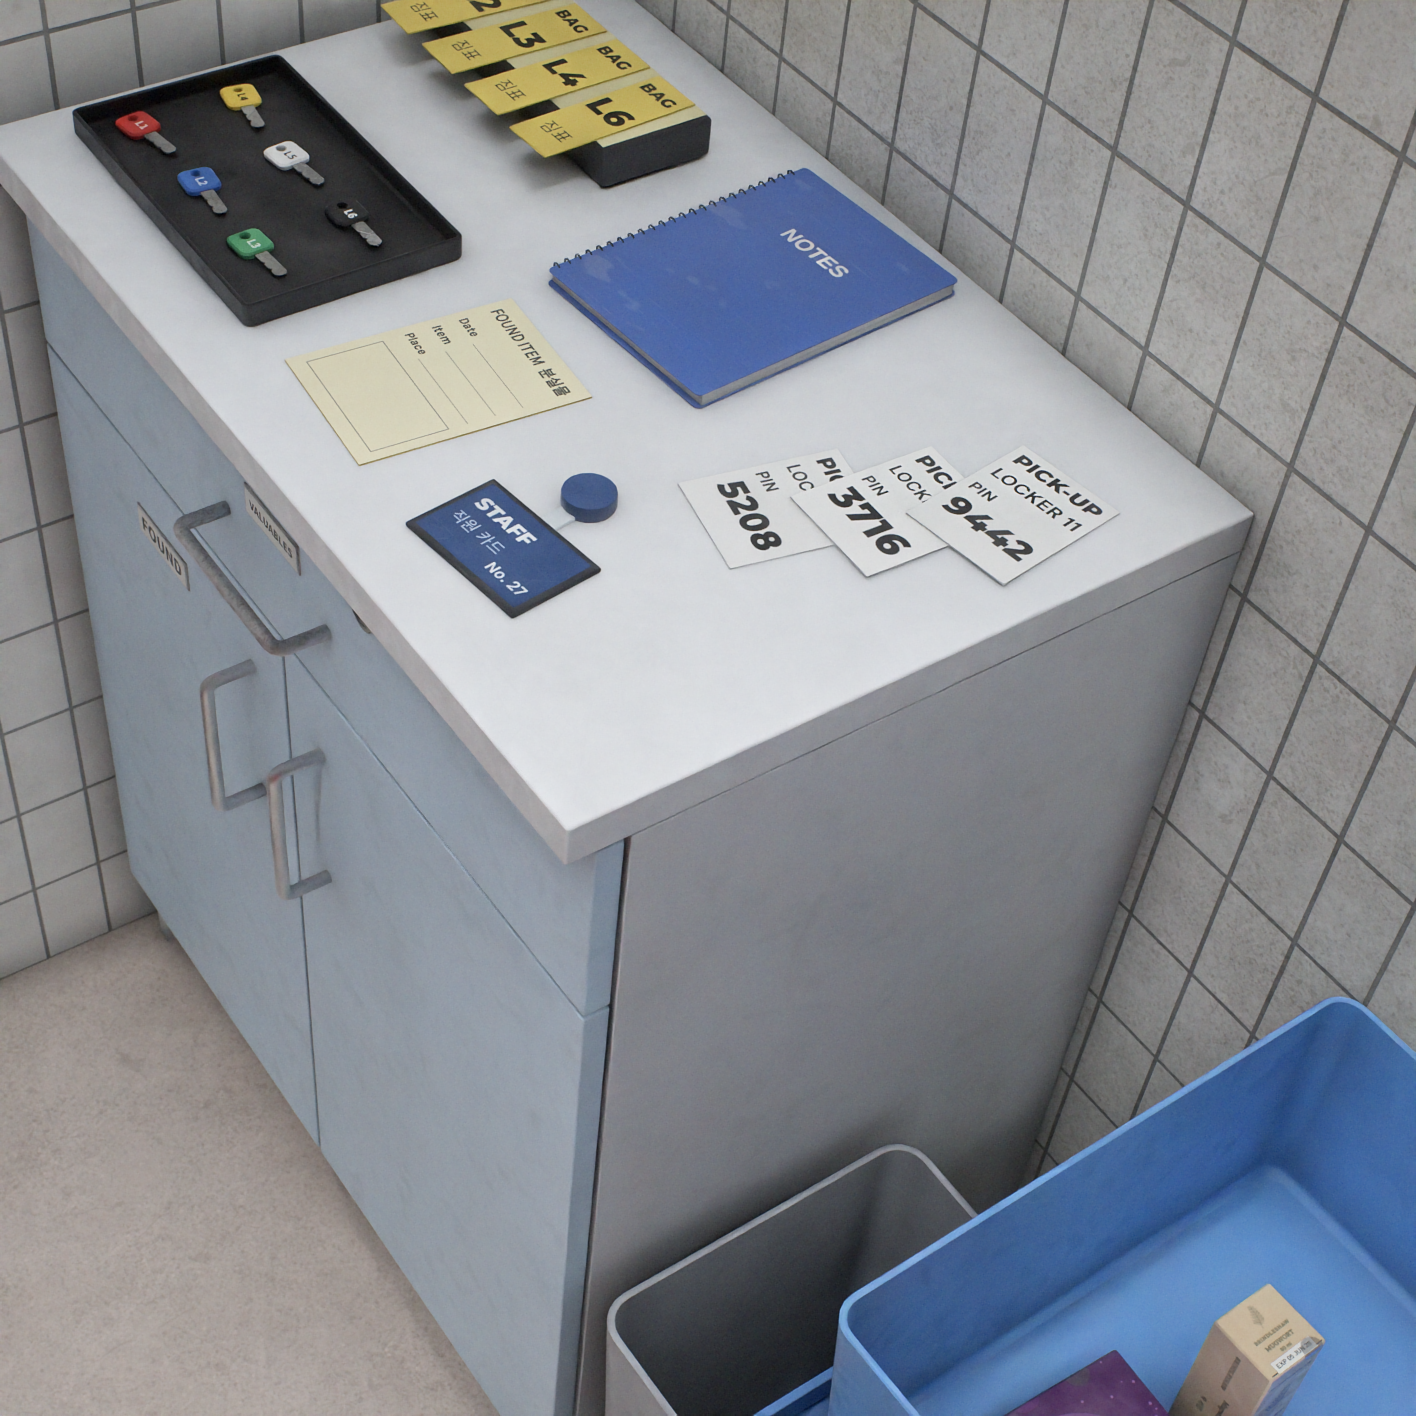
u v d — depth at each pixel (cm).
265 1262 196.6
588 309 143.5
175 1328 191.8
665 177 154.4
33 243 158.9
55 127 152.7
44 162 150.0
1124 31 129.3
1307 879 145.1
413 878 144.6
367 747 142.4
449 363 139.2
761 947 135.9
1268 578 137.2
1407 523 126.1
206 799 178.7
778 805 125.9
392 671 133.1
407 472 132.4
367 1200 186.0
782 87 158.5
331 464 132.3
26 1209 198.2
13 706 191.6
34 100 155.1
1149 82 129.3
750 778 122.3
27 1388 187.2
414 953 150.4
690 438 136.4
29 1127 203.6
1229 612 141.3
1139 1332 136.0
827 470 135.2
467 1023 147.0
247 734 162.5
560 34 159.1
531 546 128.5
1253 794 146.2
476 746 121.1
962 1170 180.9
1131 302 137.7
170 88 154.2
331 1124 186.0
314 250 145.2
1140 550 132.9
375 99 157.9
